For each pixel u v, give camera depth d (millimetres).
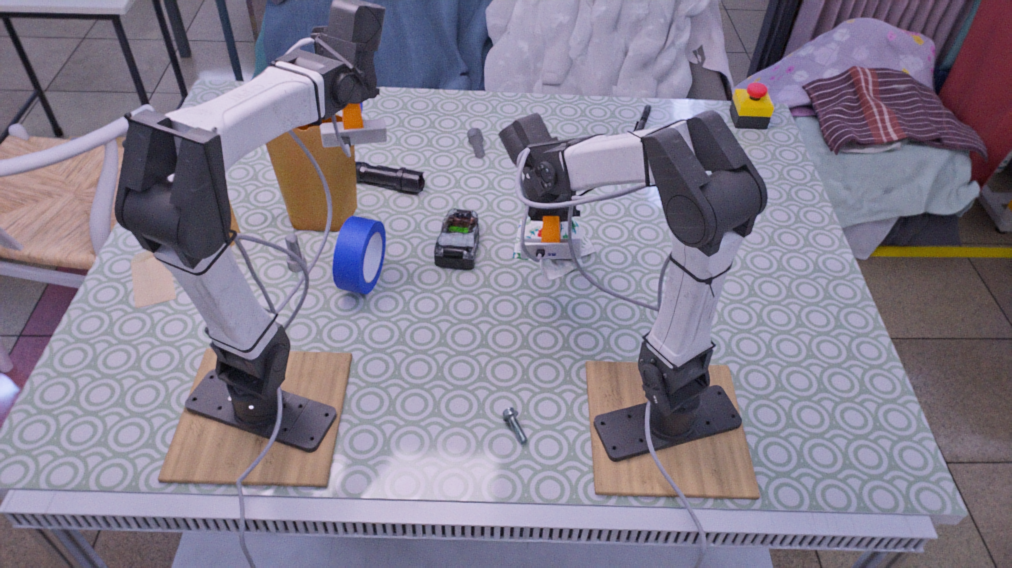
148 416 1035
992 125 2635
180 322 1153
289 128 843
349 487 973
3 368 2142
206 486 966
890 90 2548
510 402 1075
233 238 801
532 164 1029
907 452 1044
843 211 2497
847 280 1276
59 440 1004
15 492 953
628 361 1136
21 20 3545
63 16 2179
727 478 994
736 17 3858
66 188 1999
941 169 2468
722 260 820
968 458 2083
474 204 1375
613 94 2070
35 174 2012
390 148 1482
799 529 961
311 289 1212
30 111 3043
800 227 1366
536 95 1636
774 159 1508
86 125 2991
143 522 955
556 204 853
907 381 1131
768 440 1048
